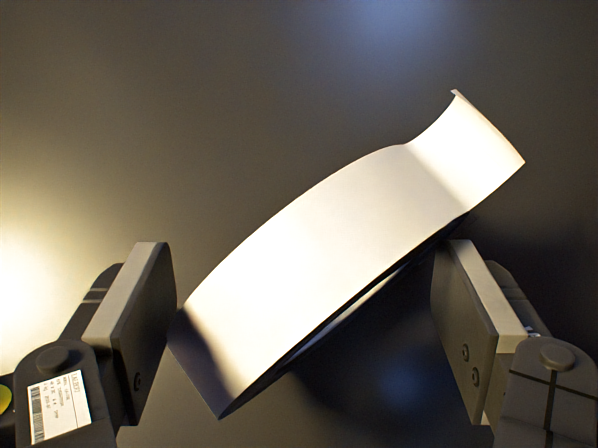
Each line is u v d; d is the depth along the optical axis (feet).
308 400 0.559
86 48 0.706
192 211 0.629
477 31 0.691
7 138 0.669
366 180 0.350
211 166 0.646
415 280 0.593
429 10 0.703
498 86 0.664
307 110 0.665
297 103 0.668
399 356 0.569
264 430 0.551
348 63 0.683
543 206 0.614
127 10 0.723
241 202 0.630
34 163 0.657
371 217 0.336
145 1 0.726
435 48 0.685
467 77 0.670
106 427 0.212
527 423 0.231
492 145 0.396
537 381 0.253
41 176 0.651
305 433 0.549
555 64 0.671
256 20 0.709
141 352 0.333
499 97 0.660
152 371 0.357
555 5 0.698
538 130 0.644
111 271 0.379
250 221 0.622
